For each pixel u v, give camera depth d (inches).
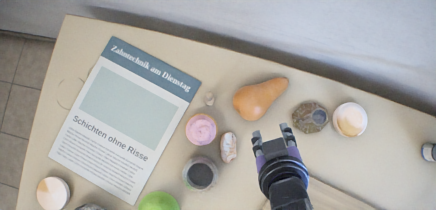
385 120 34.87
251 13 27.69
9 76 60.57
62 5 36.02
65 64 32.84
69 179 33.65
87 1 33.24
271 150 23.50
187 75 33.42
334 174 34.96
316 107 34.05
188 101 33.60
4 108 60.95
